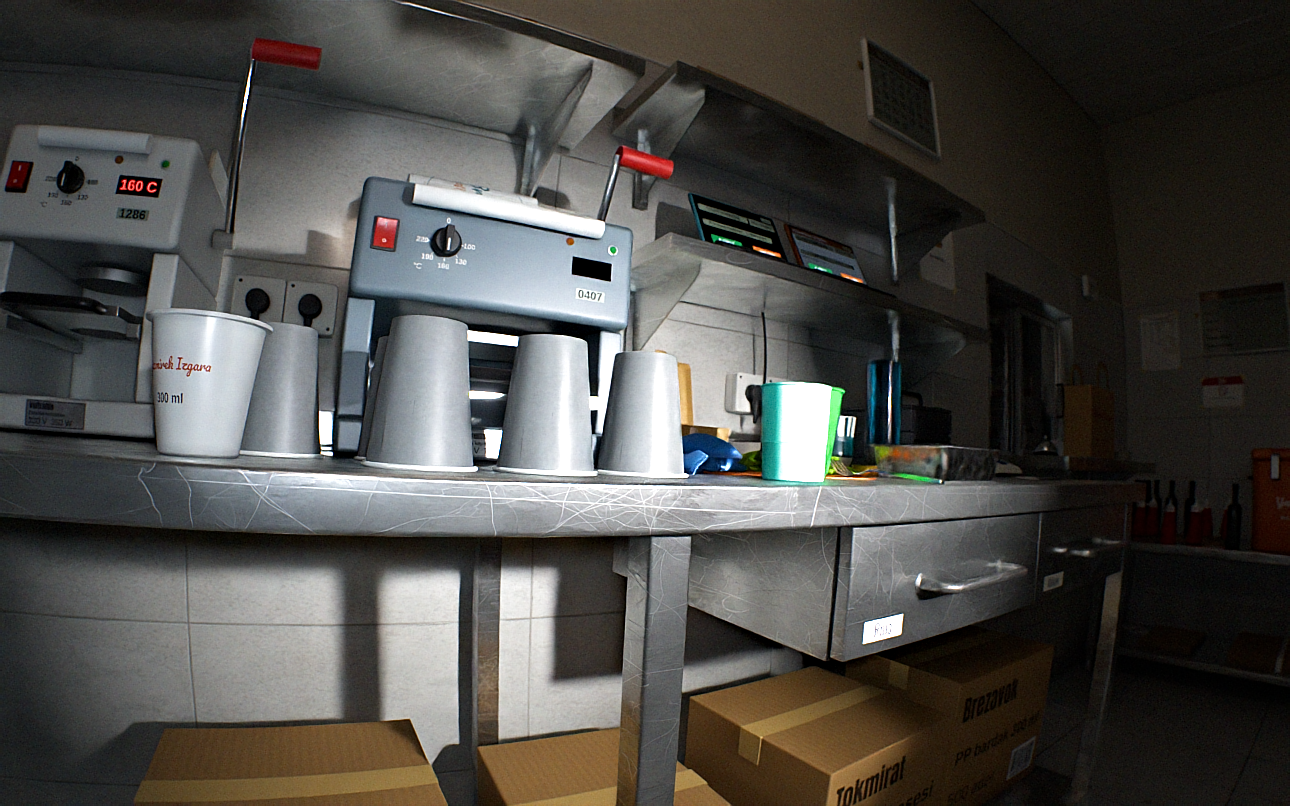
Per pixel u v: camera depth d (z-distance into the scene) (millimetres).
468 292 609
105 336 606
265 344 445
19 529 655
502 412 929
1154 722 1591
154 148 493
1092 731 1011
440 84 878
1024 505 721
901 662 1087
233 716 809
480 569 955
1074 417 1818
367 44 756
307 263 894
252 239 848
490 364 921
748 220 1165
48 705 654
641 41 1211
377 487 348
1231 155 2040
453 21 719
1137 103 2365
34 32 561
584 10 1144
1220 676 1869
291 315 846
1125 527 1023
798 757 790
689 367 1141
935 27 1829
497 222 624
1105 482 948
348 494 339
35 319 472
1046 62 2269
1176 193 2324
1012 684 1040
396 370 414
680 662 479
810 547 636
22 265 460
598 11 1160
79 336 584
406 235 577
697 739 989
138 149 473
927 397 1655
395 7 679
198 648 790
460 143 1019
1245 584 1970
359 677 917
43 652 660
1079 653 2298
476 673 947
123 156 477
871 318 1256
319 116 894
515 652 1054
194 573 796
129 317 505
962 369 1756
